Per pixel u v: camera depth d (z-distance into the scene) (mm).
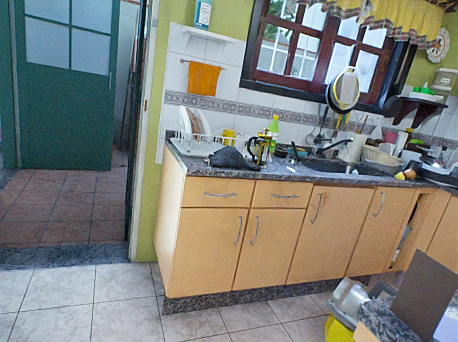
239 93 1749
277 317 1660
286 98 1876
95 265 1802
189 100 1653
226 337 1462
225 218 1368
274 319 1641
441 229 1868
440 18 1958
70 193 2697
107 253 1939
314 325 1652
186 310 1568
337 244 1733
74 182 2953
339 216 1652
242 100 1771
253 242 1446
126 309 1517
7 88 2763
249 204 1391
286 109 1904
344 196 1609
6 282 1544
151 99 1584
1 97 2770
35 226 2086
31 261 1733
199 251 1381
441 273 411
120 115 4558
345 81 1786
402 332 437
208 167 1242
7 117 2843
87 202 2587
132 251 1873
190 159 1329
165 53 1529
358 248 1821
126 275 1767
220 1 1537
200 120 1471
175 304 1525
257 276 1582
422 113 2302
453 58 2235
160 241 1652
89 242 2020
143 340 1360
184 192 1242
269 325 1591
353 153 2051
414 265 449
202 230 1345
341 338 1438
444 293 405
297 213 1525
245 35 1647
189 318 1536
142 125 1630
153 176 1743
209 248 1396
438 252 1875
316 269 1744
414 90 2125
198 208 1297
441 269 411
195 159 1345
